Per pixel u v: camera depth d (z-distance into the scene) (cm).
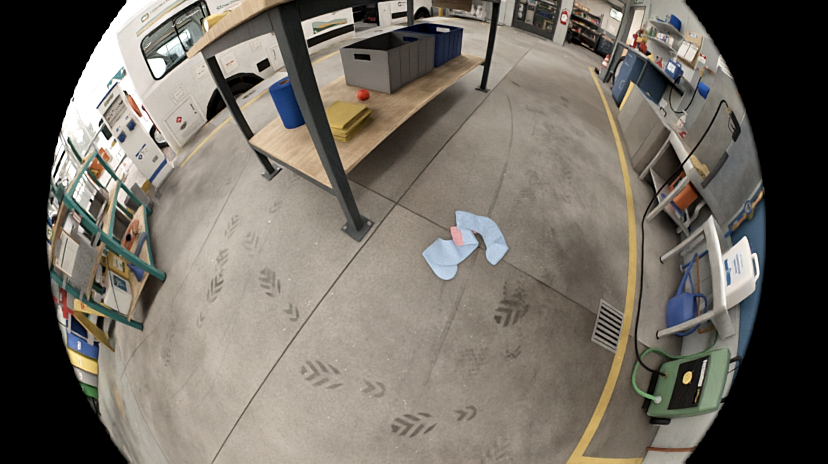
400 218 88.1
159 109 97.8
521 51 223.4
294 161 70.6
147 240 74.3
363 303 72.3
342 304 72.2
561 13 250.5
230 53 136.2
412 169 100.8
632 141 110.5
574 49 343.9
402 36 94.1
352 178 99.3
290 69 31.0
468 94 138.2
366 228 85.6
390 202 92.0
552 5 253.3
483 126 117.8
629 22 136.4
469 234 81.7
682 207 67.5
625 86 136.6
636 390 39.3
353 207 73.7
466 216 84.8
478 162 102.6
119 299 41.3
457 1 94.1
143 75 57.4
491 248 78.9
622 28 168.6
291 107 72.7
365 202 92.4
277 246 83.4
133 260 50.9
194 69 111.6
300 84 33.6
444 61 109.6
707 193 35.2
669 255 63.3
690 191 55.9
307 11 23.4
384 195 93.8
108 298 32.5
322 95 95.1
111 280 35.2
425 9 345.2
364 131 76.4
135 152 76.6
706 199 37.2
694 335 34.3
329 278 76.8
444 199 92.0
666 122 64.9
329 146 50.0
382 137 74.6
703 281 40.9
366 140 73.7
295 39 26.0
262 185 101.0
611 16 262.2
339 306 71.8
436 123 118.8
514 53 211.9
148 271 61.8
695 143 43.7
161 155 106.3
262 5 14.6
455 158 104.0
